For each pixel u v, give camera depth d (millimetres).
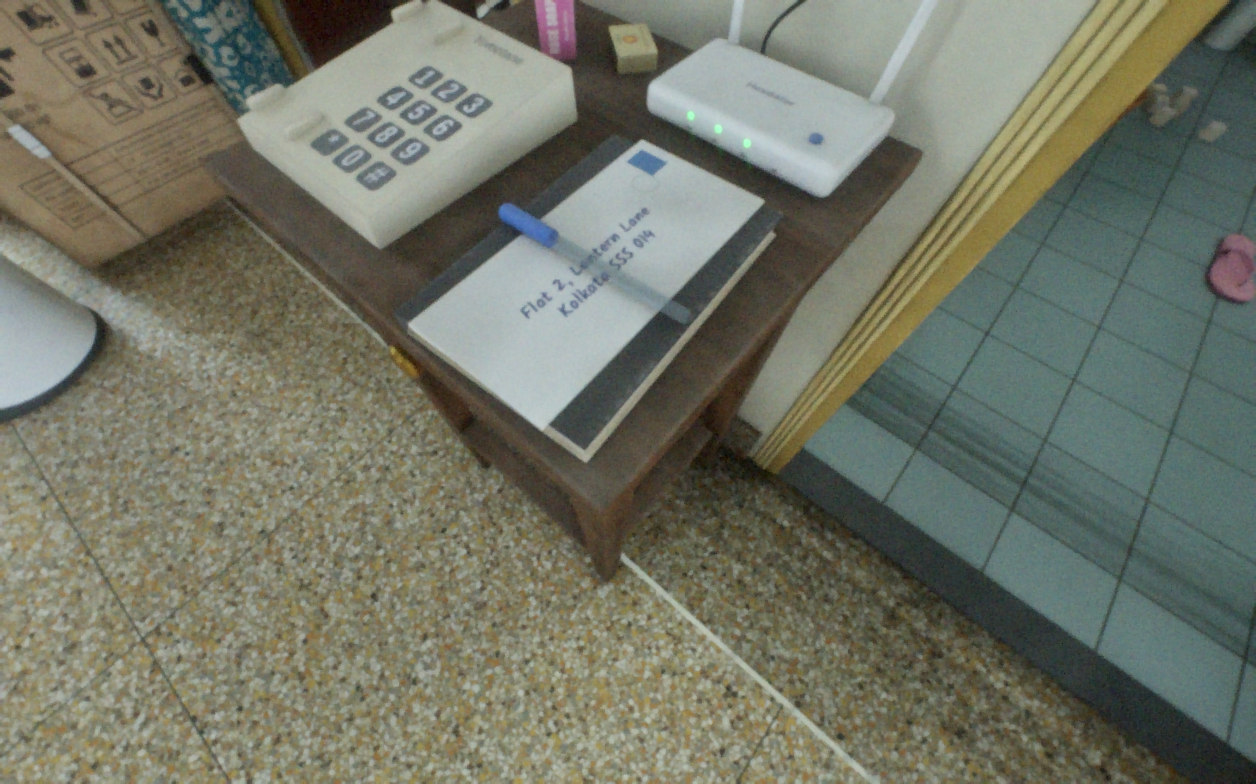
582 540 700
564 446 252
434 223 334
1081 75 305
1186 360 1093
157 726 756
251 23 1088
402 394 1043
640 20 484
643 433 258
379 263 316
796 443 825
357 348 1100
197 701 772
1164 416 1024
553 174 360
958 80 349
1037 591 856
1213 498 939
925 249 448
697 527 908
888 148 376
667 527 908
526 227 289
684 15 450
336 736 751
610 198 315
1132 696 775
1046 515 921
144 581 859
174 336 1114
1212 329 1135
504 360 254
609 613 836
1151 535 904
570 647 811
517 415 263
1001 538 900
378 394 1043
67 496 932
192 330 1123
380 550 886
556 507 724
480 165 345
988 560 881
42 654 803
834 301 562
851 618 834
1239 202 1348
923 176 408
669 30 470
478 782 724
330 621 829
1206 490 947
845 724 760
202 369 1072
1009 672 796
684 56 439
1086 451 985
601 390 248
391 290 305
